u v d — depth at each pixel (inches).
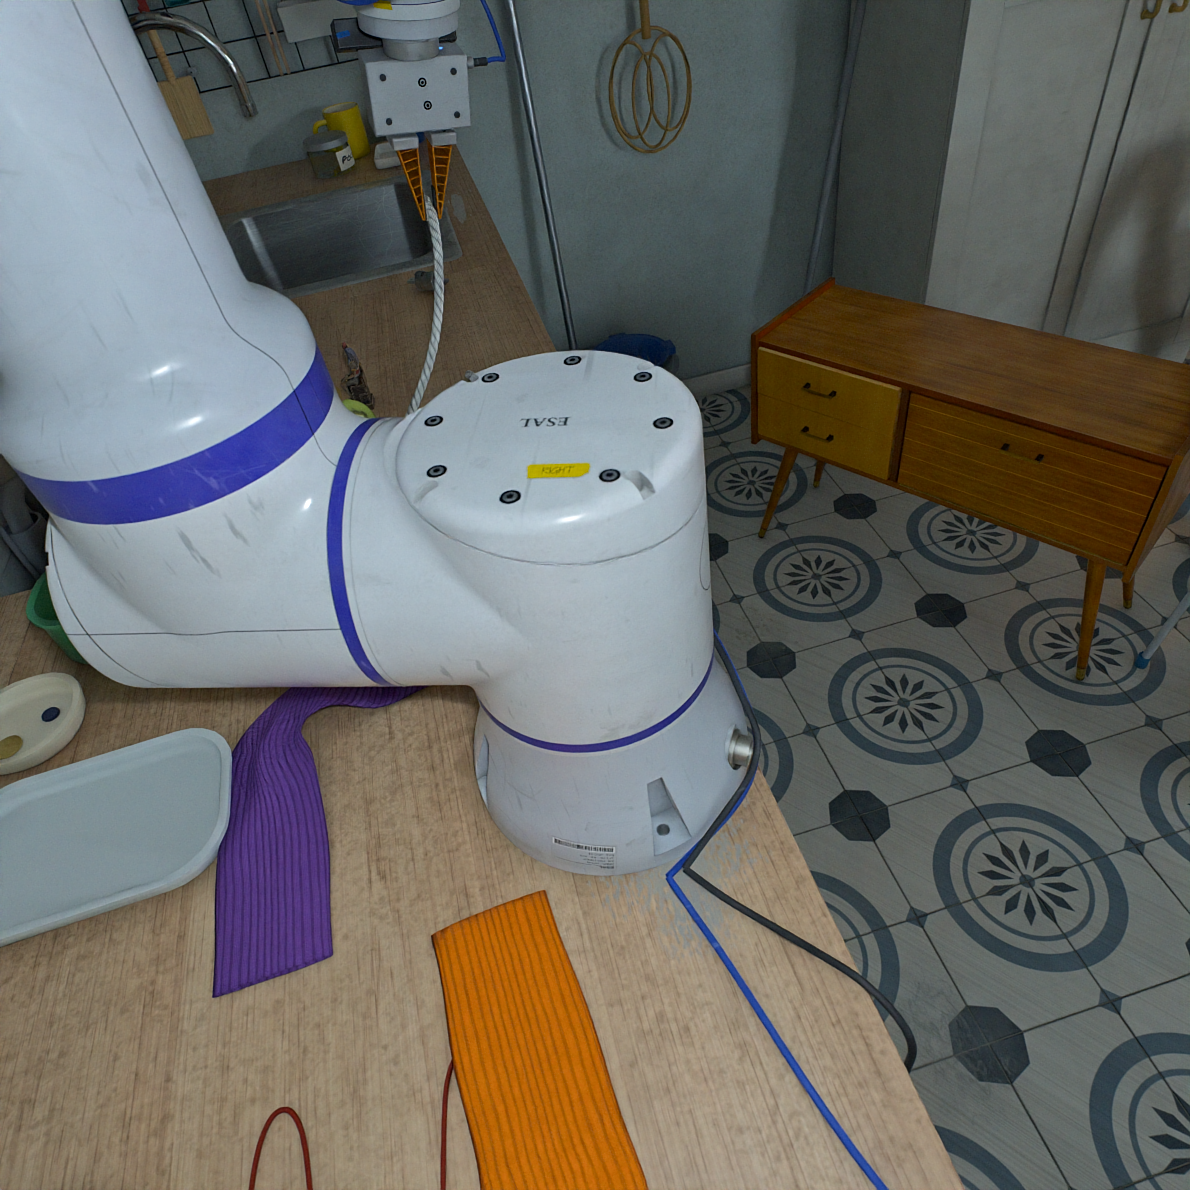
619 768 19.37
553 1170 16.69
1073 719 63.13
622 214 85.79
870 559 78.34
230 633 17.16
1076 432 53.60
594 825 20.26
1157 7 65.08
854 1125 16.77
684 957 19.59
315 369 16.35
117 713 27.79
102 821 24.46
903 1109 16.85
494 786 21.60
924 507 82.56
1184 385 55.55
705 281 93.01
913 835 58.21
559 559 14.74
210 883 22.70
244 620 16.94
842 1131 16.55
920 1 68.01
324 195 64.95
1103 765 60.10
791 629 73.39
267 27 66.35
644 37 73.83
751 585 77.97
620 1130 17.15
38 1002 20.92
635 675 17.38
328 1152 17.67
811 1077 17.47
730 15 76.34
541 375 17.69
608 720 18.11
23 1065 19.84
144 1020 20.23
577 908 20.80
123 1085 19.21
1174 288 86.09
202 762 25.54
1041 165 73.20
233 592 16.52
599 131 80.02
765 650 72.17
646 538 15.16
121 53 12.32
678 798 20.42
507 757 20.51
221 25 67.60
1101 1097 45.88
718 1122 17.12
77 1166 18.12
